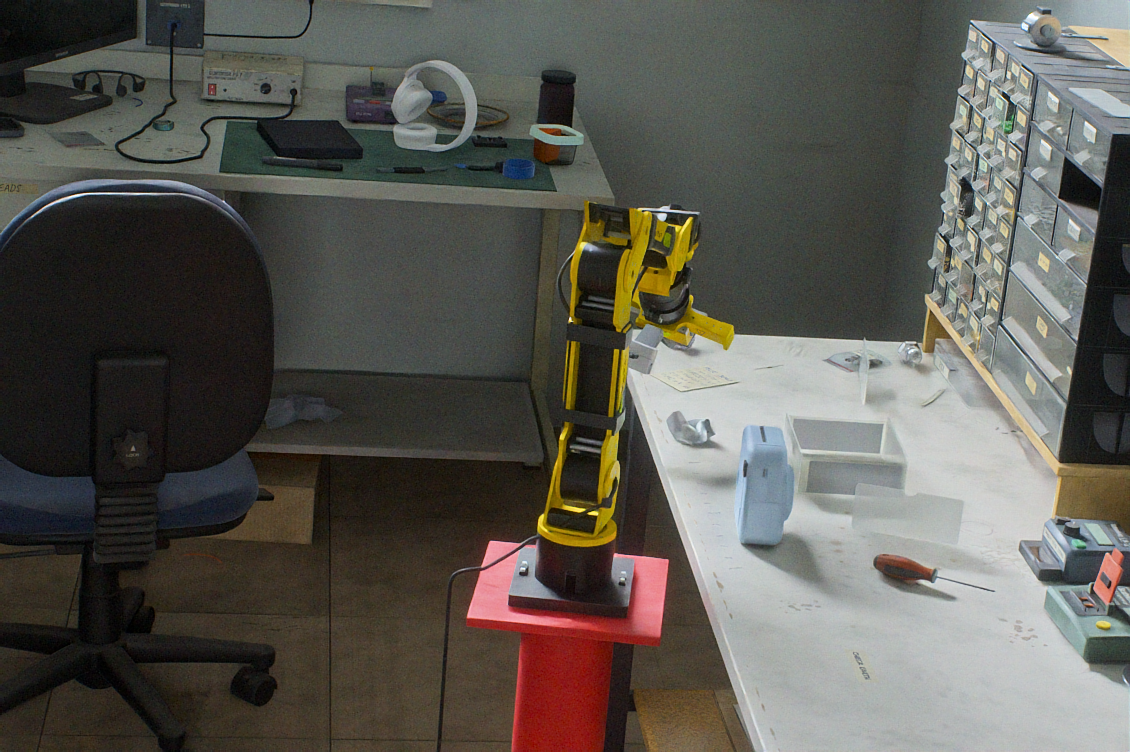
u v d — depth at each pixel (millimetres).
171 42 4422
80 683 3840
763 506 2735
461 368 4894
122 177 3917
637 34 4693
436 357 4877
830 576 2704
